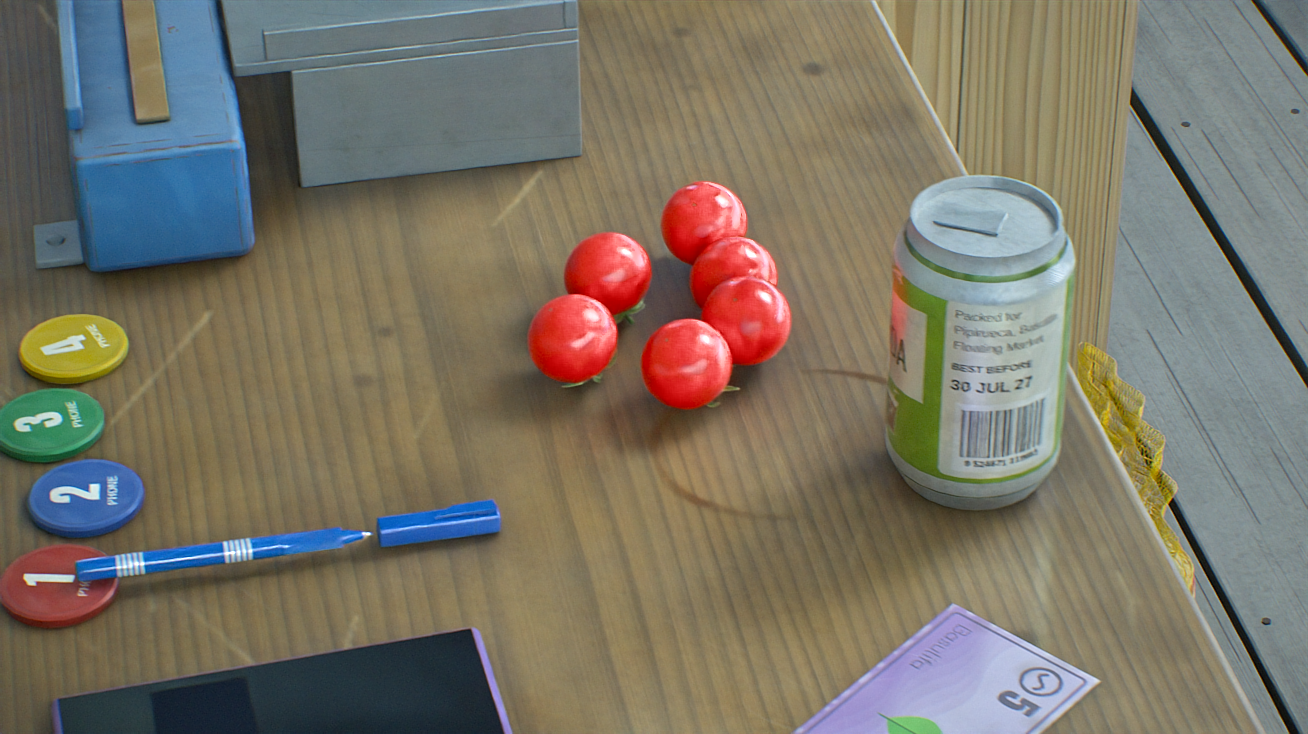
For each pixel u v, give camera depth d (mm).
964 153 2295
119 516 1147
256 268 1291
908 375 1124
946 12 2226
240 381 1225
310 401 1213
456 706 1053
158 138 1258
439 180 1345
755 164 1353
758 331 1202
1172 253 2880
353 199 1334
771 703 1066
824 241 1303
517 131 1346
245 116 1392
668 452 1184
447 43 1314
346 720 1048
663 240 1305
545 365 1199
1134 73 3153
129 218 1269
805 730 1053
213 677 1066
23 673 1083
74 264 1294
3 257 1300
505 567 1128
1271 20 3247
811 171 1348
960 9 2224
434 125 1336
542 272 1286
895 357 1130
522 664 1084
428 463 1180
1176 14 3253
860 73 1417
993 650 1086
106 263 1279
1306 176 2988
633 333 1249
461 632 1085
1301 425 2660
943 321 1098
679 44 1440
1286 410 2678
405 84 1322
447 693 1058
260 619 1106
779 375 1224
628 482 1169
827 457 1180
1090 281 2358
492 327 1254
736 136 1373
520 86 1334
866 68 1420
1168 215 2933
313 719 1048
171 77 1298
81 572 1109
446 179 1346
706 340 1184
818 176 1345
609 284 1232
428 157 1345
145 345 1246
